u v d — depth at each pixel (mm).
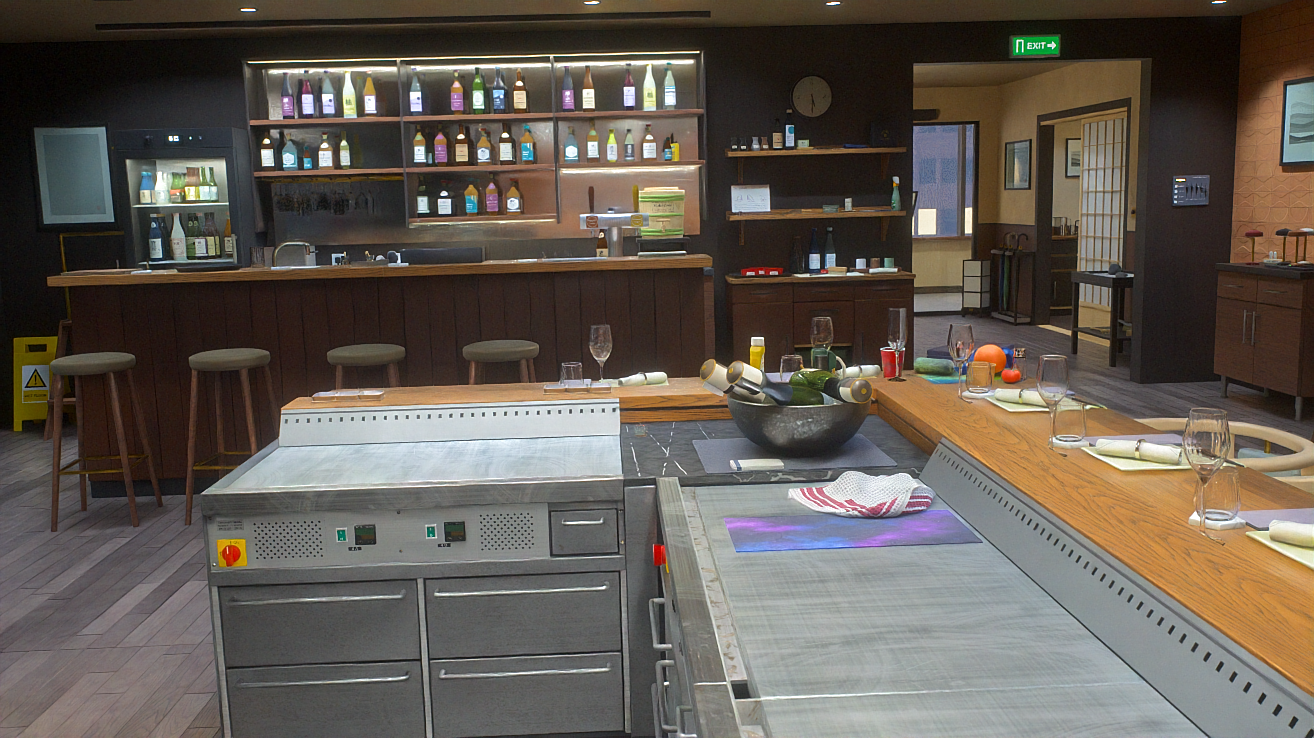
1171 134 7670
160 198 7038
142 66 7334
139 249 7076
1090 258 10181
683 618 1738
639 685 2694
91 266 7506
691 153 7532
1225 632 1440
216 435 5494
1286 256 7164
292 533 2624
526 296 5457
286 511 2598
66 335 7283
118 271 5285
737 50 7472
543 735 2726
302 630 2653
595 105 7461
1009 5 6894
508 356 4950
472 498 2611
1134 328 7967
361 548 2636
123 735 3013
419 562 2643
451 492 2607
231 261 7497
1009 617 1773
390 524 2631
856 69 7522
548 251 7592
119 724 3078
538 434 3220
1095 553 1795
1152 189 7718
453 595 2614
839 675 1577
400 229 7527
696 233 7611
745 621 1787
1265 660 1353
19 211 7435
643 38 7436
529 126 7464
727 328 7678
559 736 2728
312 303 5420
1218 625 1458
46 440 6988
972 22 7508
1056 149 12393
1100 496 2078
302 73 7356
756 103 7527
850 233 7679
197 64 7346
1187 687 1449
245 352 5030
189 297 5392
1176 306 7845
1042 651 1639
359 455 3056
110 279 5237
